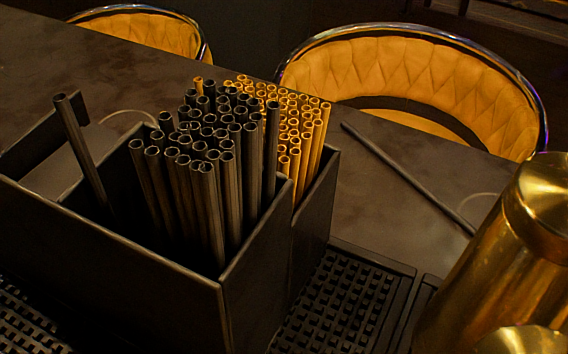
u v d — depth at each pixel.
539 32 2.772
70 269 0.306
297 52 0.820
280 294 0.330
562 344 0.179
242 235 0.265
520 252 0.235
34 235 0.297
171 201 0.226
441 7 2.924
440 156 0.510
